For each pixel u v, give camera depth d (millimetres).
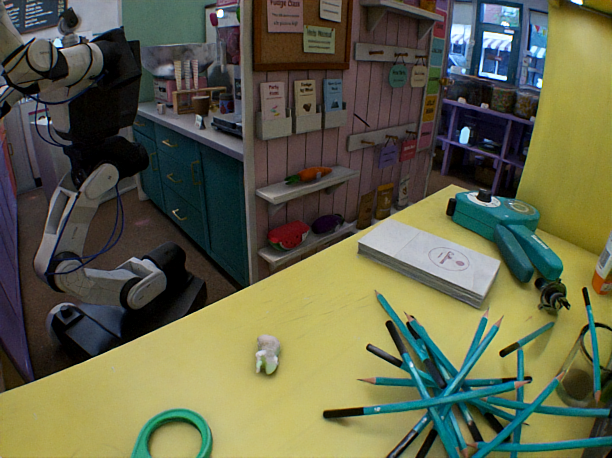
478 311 392
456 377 264
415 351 311
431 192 3028
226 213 1554
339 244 527
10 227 1767
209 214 1711
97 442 224
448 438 224
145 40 2222
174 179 1959
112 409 259
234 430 257
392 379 286
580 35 409
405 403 250
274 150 1307
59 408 244
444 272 429
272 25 1067
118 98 965
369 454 239
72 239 993
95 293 1098
